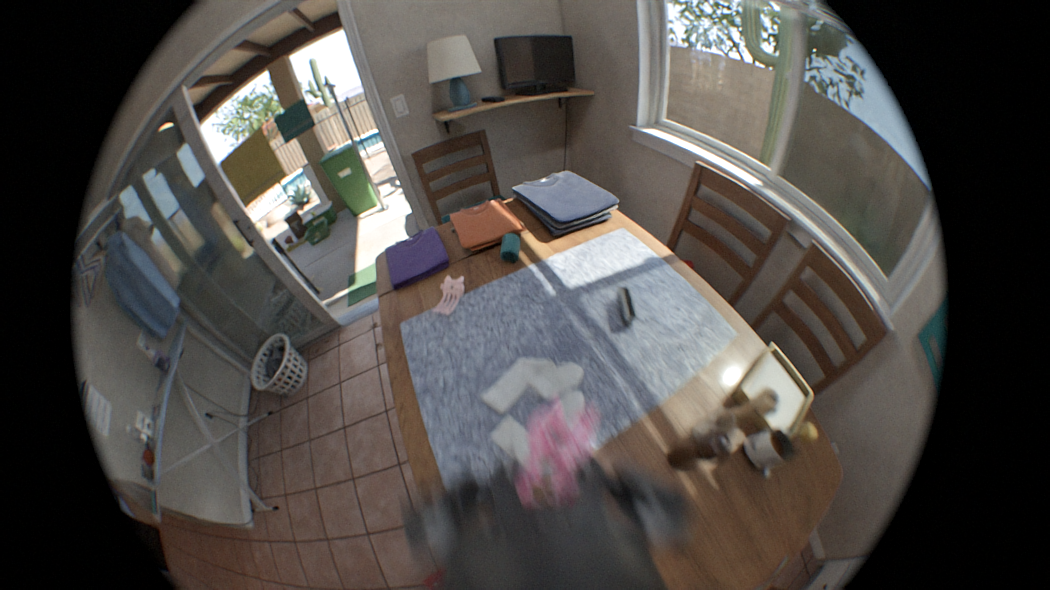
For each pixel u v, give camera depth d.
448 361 0.590
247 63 1.014
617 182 1.281
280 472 1.043
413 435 0.491
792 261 0.536
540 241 0.812
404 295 0.753
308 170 2.907
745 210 0.620
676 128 0.837
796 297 0.555
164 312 0.552
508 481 0.117
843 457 0.294
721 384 0.444
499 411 0.502
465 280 0.751
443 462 0.447
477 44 0.844
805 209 0.450
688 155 0.775
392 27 0.631
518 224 0.811
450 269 0.792
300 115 1.599
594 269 0.702
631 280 0.659
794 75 0.219
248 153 1.502
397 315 0.707
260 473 1.020
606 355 0.542
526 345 0.588
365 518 0.911
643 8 0.480
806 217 0.442
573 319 0.612
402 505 0.962
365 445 1.170
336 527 0.862
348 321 1.756
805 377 0.554
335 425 1.253
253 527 0.736
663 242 1.169
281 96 1.648
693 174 0.739
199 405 0.849
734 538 0.235
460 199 1.475
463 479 0.129
